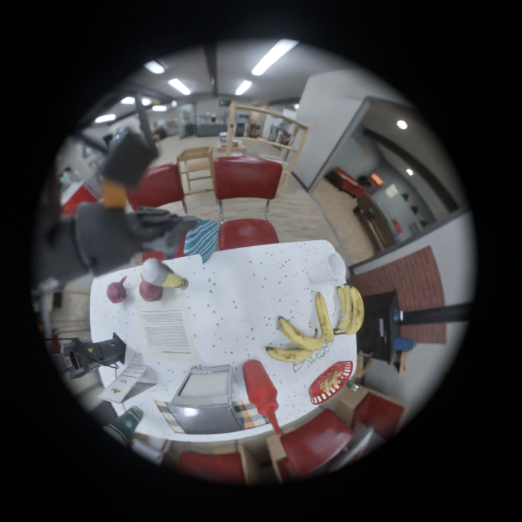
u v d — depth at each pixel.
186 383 0.120
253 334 0.253
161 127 2.777
